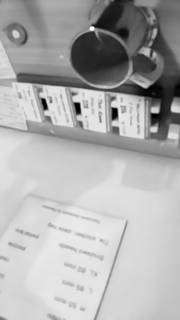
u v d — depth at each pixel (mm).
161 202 499
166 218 473
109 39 418
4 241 464
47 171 584
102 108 483
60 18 432
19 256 441
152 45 412
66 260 430
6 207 525
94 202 516
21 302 382
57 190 545
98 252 436
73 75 508
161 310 359
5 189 558
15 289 398
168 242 439
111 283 400
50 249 447
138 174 553
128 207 500
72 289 393
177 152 554
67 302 378
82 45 369
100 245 445
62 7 416
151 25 377
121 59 406
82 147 626
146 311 361
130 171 561
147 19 368
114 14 328
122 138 581
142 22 353
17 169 596
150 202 502
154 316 353
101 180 552
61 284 400
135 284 394
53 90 492
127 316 359
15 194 547
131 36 320
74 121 531
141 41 348
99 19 321
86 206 511
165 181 533
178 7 356
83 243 451
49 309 372
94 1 392
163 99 476
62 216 494
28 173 585
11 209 520
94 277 405
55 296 386
